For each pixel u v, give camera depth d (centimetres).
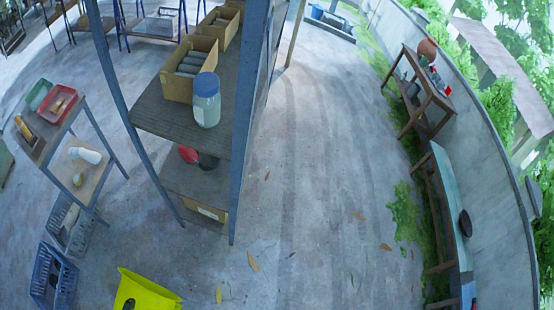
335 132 195.9
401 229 150.1
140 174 124.5
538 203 42.9
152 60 192.6
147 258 97.4
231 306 97.2
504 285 56.9
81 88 146.4
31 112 46.1
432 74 178.7
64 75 147.8
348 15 479.7
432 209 156.0
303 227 135.5
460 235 108.0
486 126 121.5
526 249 45.2
